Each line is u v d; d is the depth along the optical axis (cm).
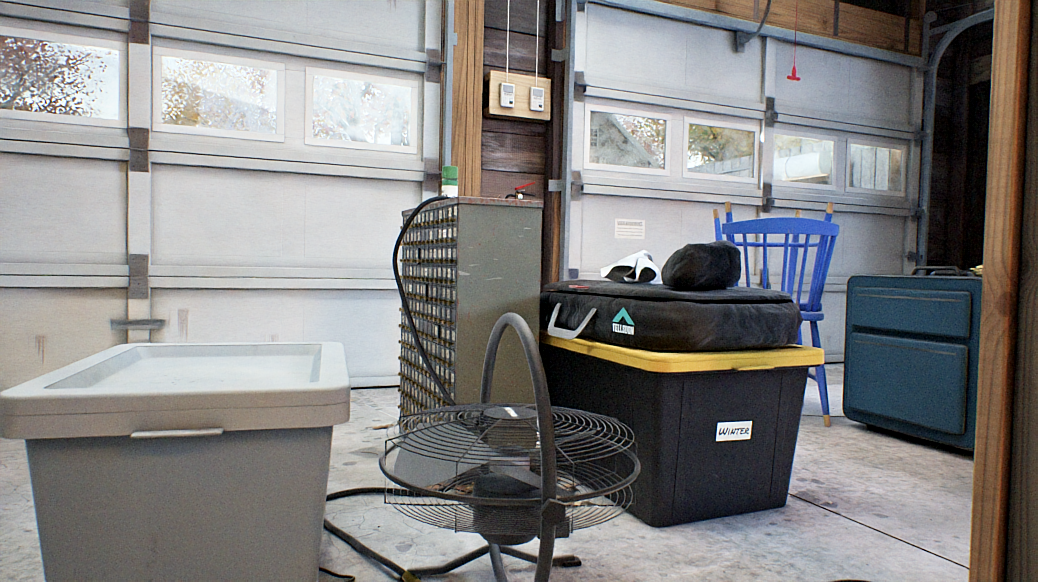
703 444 161.6
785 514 170.7
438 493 101.4
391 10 326.3
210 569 97.6
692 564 140.7
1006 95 101.5
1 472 190.2
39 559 136.5
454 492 181.7
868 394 256.0
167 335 293.0
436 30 332.1
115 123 281.7
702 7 402.1
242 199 302.9
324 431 99.8
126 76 282.6
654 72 388.2
